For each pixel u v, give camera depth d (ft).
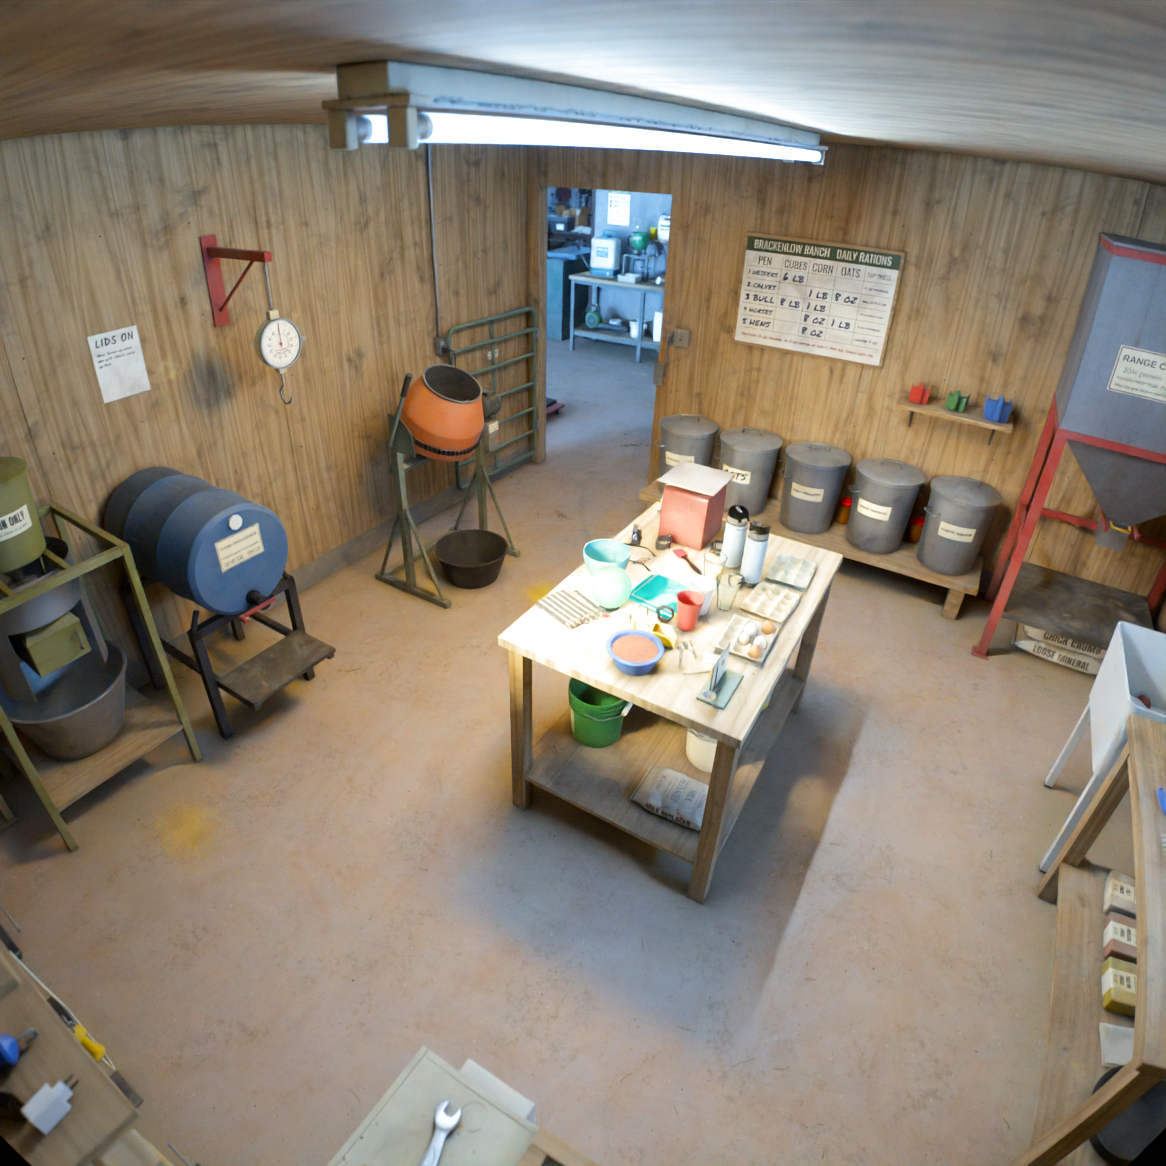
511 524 15.772
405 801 9.106
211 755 9.609
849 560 14.845
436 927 7.610
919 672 11.681
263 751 9.733
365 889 7.971
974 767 9.827
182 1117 5.679
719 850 7.852
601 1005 6.924
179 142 8.764
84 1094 2.643
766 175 12.767
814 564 9.112
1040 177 10.470
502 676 11.304
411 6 1.847
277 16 1.899
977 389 12.423
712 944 7.531
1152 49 1.377
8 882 7.565
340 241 11.632
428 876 8.166
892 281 12.367
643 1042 6.605
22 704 8.454
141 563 9.092
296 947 7.293
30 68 2.244
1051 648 11.871
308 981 6.975
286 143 10.156
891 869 8.368
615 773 8.792
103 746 8.607
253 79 3.613
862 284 12.665
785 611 8.112
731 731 6.568
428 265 13.592
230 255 9.380
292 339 9.825
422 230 13.169
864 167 11.836
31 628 7.354
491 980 7.115
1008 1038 6.509
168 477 9.374
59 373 8.393
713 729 6.599
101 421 9.071
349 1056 6.352
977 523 12.254
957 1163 5.506
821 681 11.431
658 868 8.367
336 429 12.821
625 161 14.047
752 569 8.583
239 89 4.148
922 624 12.891
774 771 9.742
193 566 8.421
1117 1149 4.751
